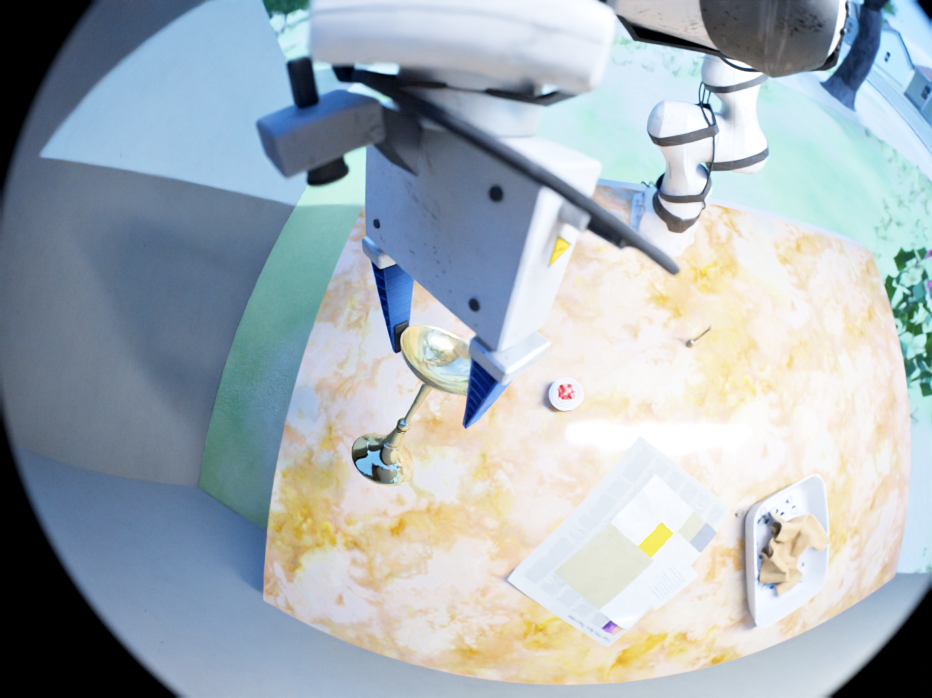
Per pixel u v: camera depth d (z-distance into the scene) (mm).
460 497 575
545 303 154
